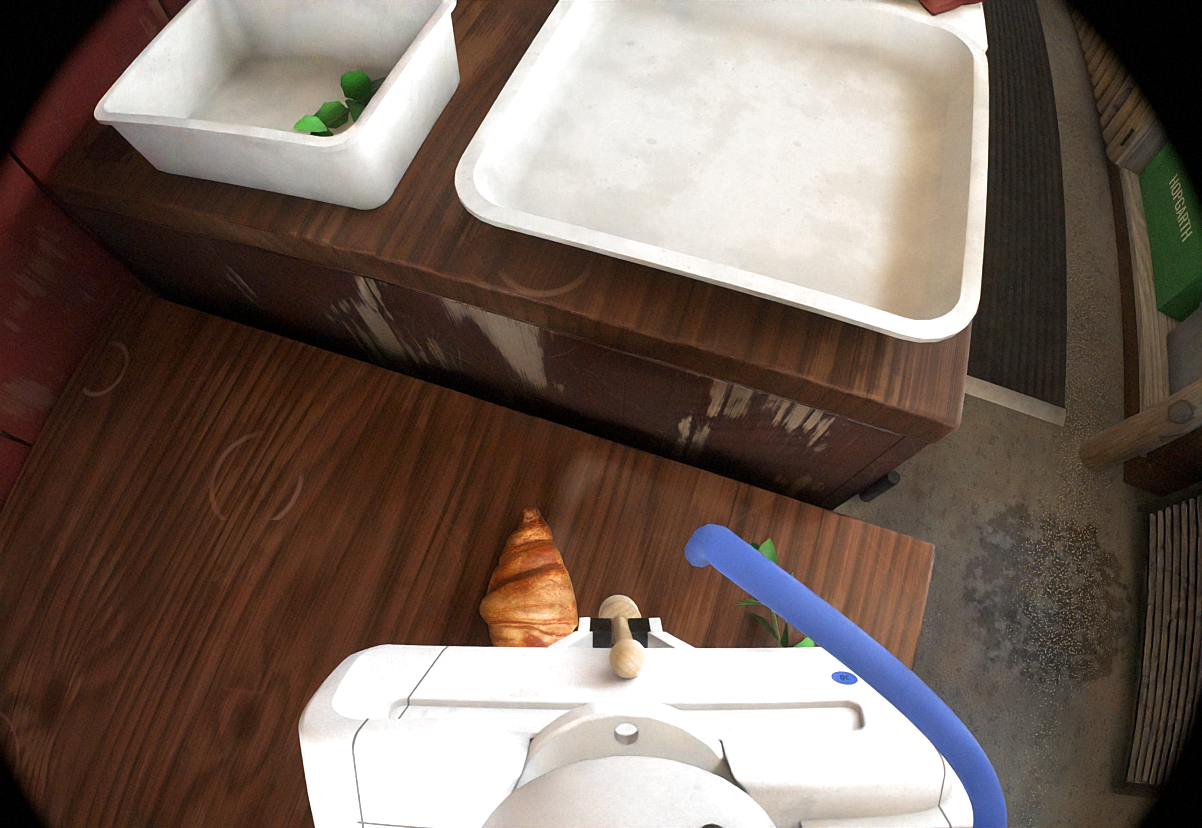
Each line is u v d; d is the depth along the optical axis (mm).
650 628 245
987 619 994
